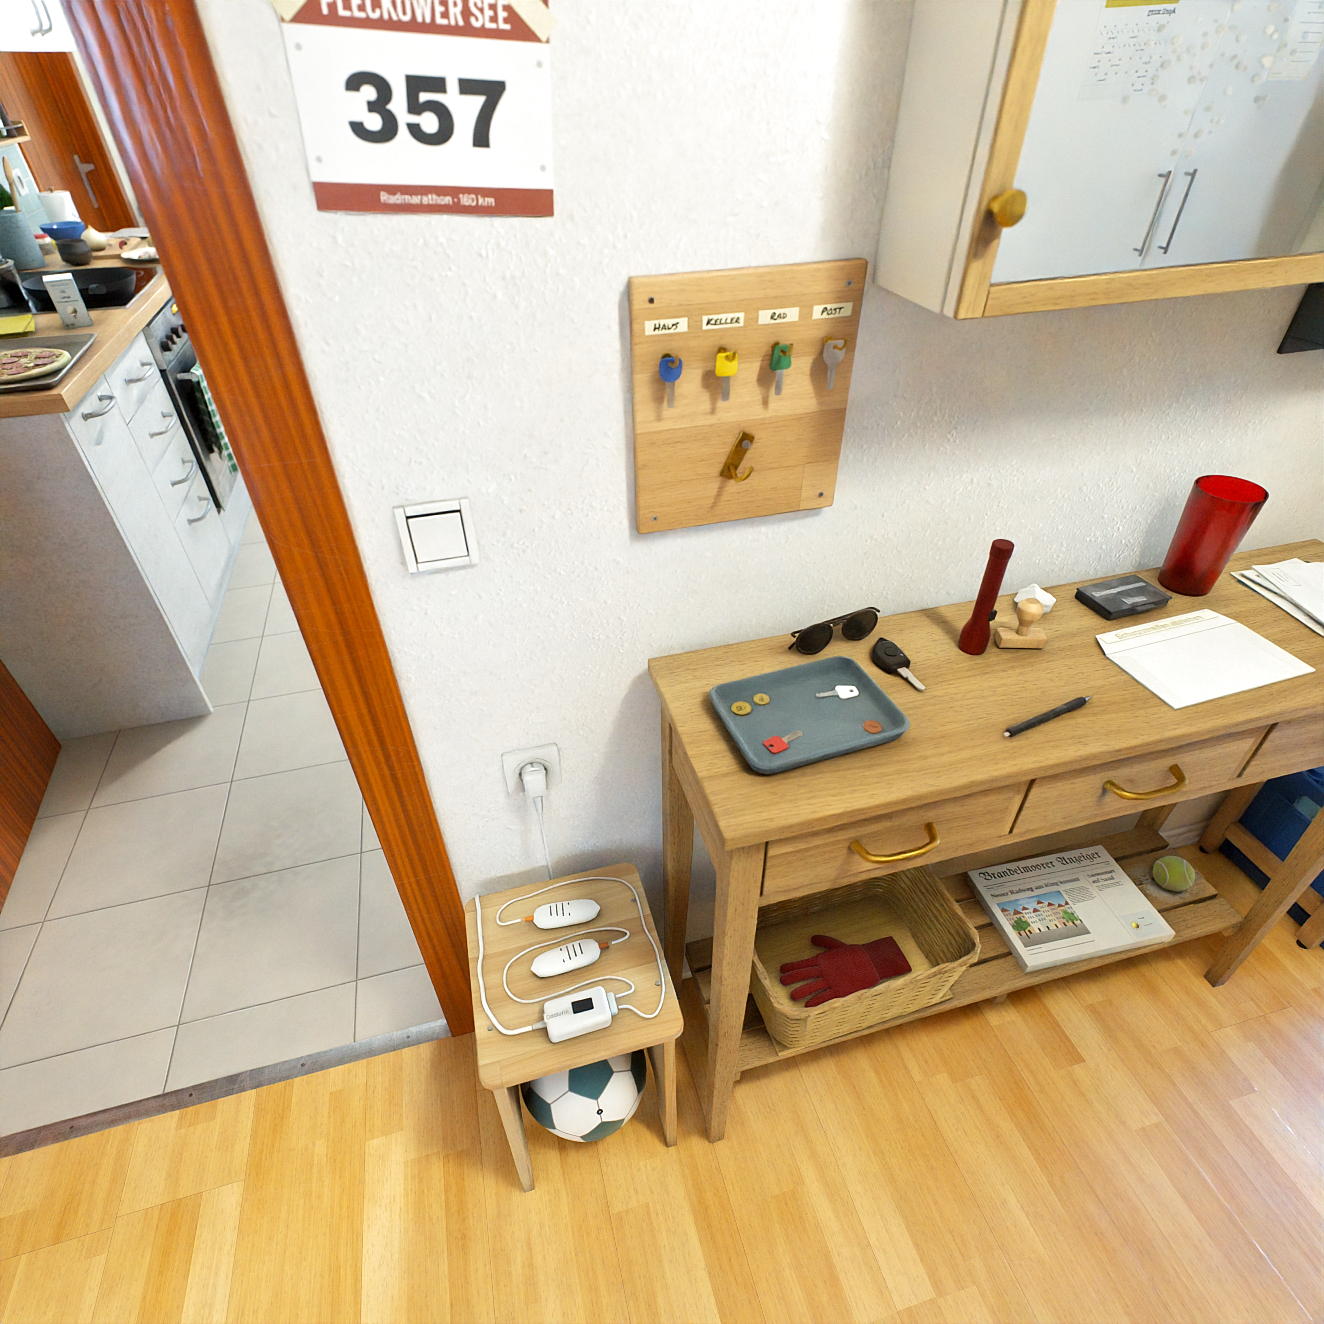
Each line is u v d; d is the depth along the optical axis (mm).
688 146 694
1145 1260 1190
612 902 1186
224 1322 1148
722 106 682
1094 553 1150
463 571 890
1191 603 1093
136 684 2088
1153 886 1476
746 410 844
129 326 2069
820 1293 1163
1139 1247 1203
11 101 3164
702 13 639
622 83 653
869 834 872
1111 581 1110
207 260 642
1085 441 1017
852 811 812
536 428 812
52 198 2902
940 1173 1282
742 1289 1167
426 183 656
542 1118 1232
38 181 3000
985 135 620
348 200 649
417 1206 1257
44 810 1930
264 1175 1296
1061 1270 1181
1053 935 1374
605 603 970
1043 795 920
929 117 679
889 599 1096
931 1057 1428
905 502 999
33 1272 1201
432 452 798
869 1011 1217
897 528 1022
